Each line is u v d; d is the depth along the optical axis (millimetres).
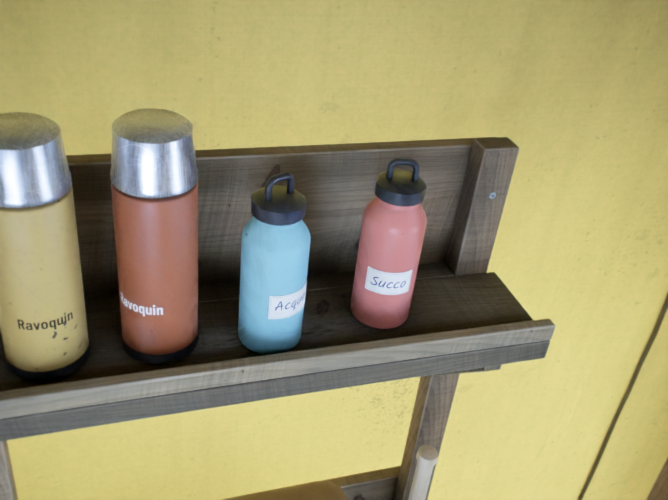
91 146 808
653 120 1033
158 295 677
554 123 988
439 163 845
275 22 792
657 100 1015
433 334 774
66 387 662
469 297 873
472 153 842
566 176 1045
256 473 1197
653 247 1179
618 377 1347
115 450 1076
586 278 1173
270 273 694
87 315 779
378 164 821
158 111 640
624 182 1083
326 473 1252
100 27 741
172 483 1150
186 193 639
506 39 893
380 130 909
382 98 885
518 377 1265
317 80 845
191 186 639
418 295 865
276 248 681
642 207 1122
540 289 1158
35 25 726
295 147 794
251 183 786
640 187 1097
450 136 946
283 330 737
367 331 802
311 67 833
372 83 870
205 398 711
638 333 1289
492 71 912
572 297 1189
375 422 1217
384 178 735
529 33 899
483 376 1236
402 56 862
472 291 883
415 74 880
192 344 738
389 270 760
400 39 850
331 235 856
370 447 1249
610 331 1266
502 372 1244
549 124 986
